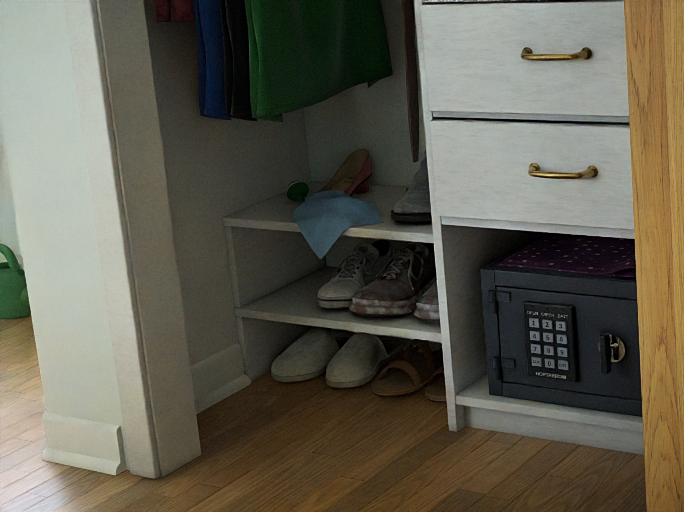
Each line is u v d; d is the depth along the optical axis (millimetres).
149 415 2845
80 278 2863
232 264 3267
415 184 3098
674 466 2329
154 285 2821
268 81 2843
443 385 3172
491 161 2731
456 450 2875
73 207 2822
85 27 2659
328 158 3458
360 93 3360
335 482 2787
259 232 3322
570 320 2766
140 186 2769
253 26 2836
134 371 2825
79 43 2678
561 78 2608
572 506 2600
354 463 2862
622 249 2870
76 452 2984
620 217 2617
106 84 2685
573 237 2974
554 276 2772
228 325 3296
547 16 2591
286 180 3426
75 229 2835
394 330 3066
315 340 3354
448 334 2908
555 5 2577
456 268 2909
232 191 3272
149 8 3016
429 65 2749
